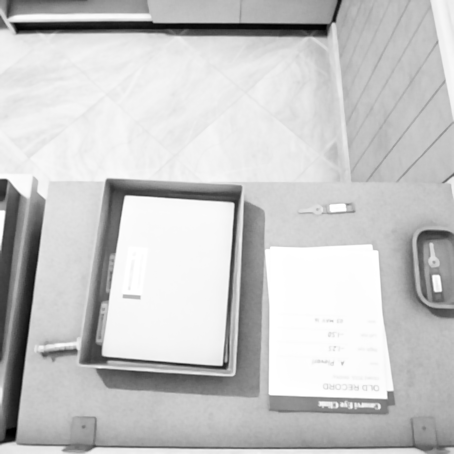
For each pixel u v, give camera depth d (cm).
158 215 86.1
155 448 75.1
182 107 198.7
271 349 79.5
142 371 78.6
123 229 85.2
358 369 78.5
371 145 149.6
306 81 203.2
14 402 83.1
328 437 75.4
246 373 78.6
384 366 78.6
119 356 77.9
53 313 81.7
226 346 79.1
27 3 203.7
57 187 89.5
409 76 118.4
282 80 203.3
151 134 194.5
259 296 82.8
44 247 85.6
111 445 74.9
